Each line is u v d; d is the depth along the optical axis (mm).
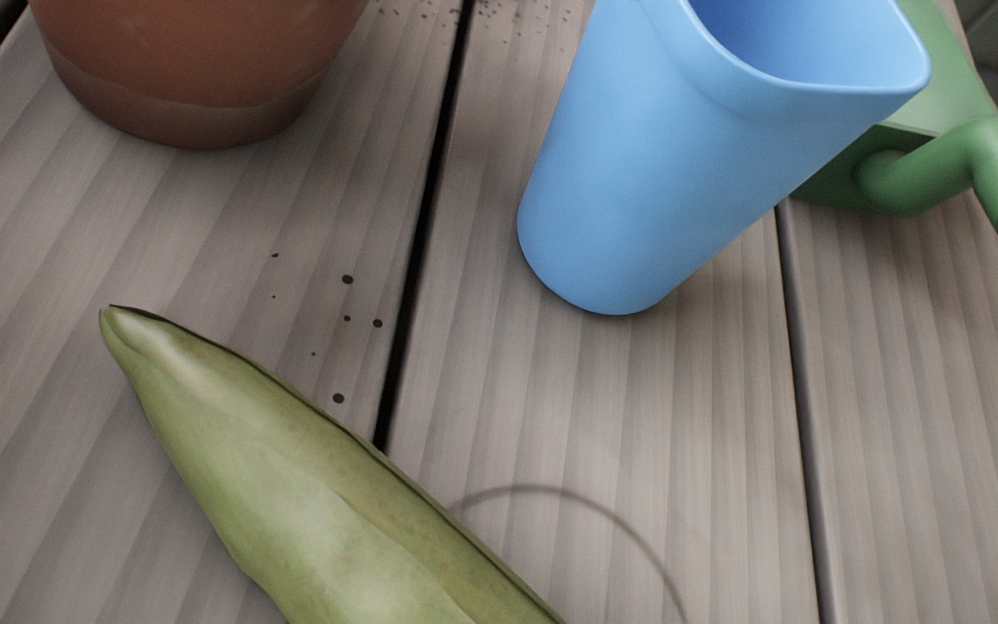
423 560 163
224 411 173
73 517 178
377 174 255
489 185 268
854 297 299
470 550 169
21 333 195
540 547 211
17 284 200
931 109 336
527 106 293
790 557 234
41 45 238
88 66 211
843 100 177
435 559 163
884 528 250
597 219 219
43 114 226
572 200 223
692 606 216
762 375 265
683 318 267
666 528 226
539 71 305
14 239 206
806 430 264
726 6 231
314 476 167
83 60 210
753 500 240
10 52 233
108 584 174
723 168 192
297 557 162
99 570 175
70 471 183
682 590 218
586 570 212
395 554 162
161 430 177
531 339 243
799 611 226
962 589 248
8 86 227
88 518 179
